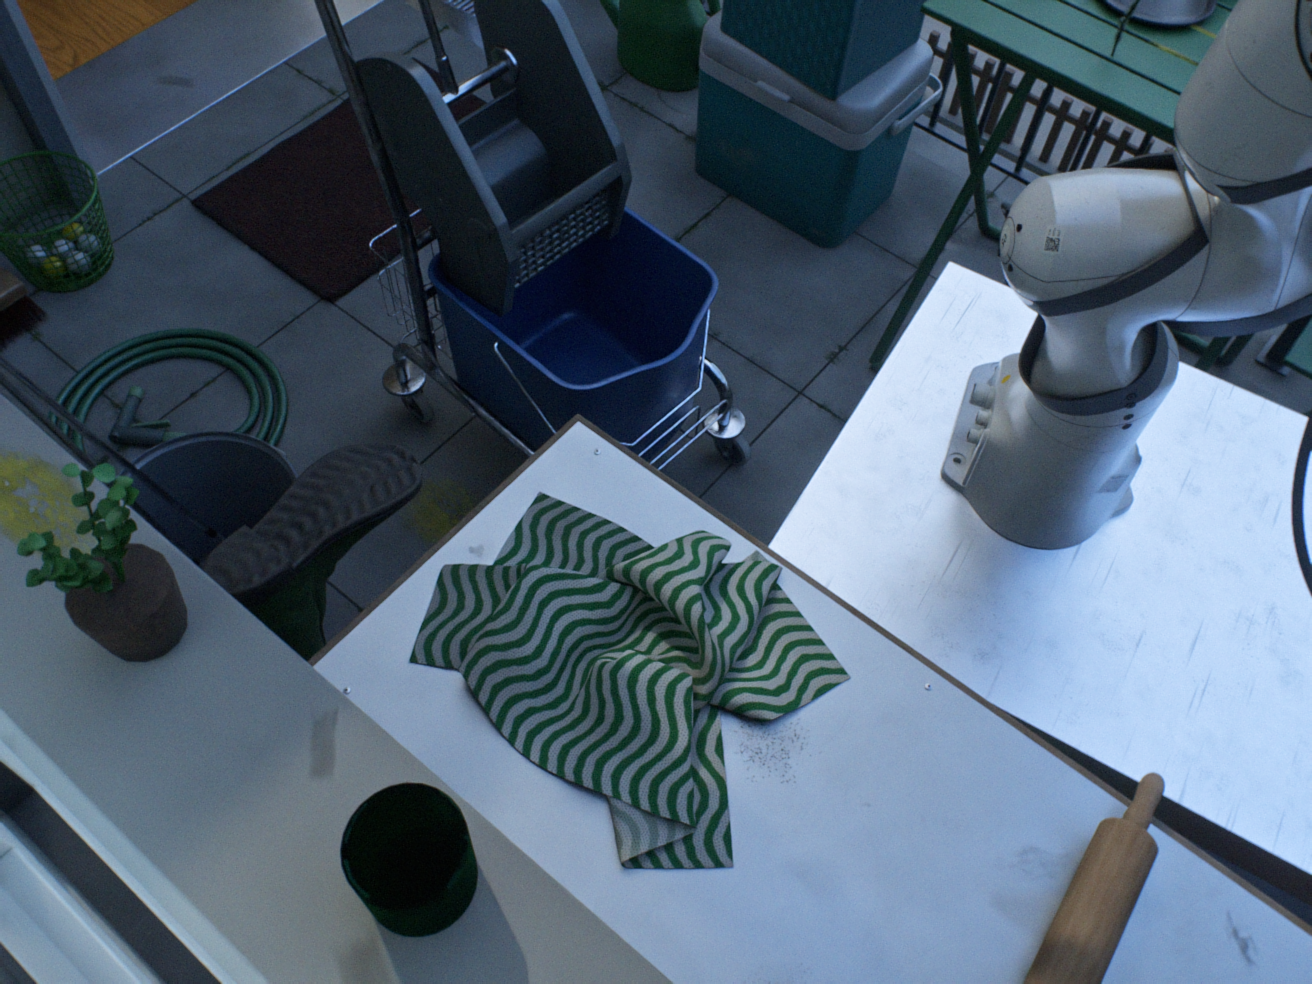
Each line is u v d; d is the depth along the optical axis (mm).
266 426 1976
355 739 749
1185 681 1047
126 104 2416
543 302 1944
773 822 832
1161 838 838
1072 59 1482
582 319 1999
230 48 2528
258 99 2448
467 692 876
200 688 763
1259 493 1163
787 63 2023
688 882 807
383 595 919
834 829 831
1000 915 804
